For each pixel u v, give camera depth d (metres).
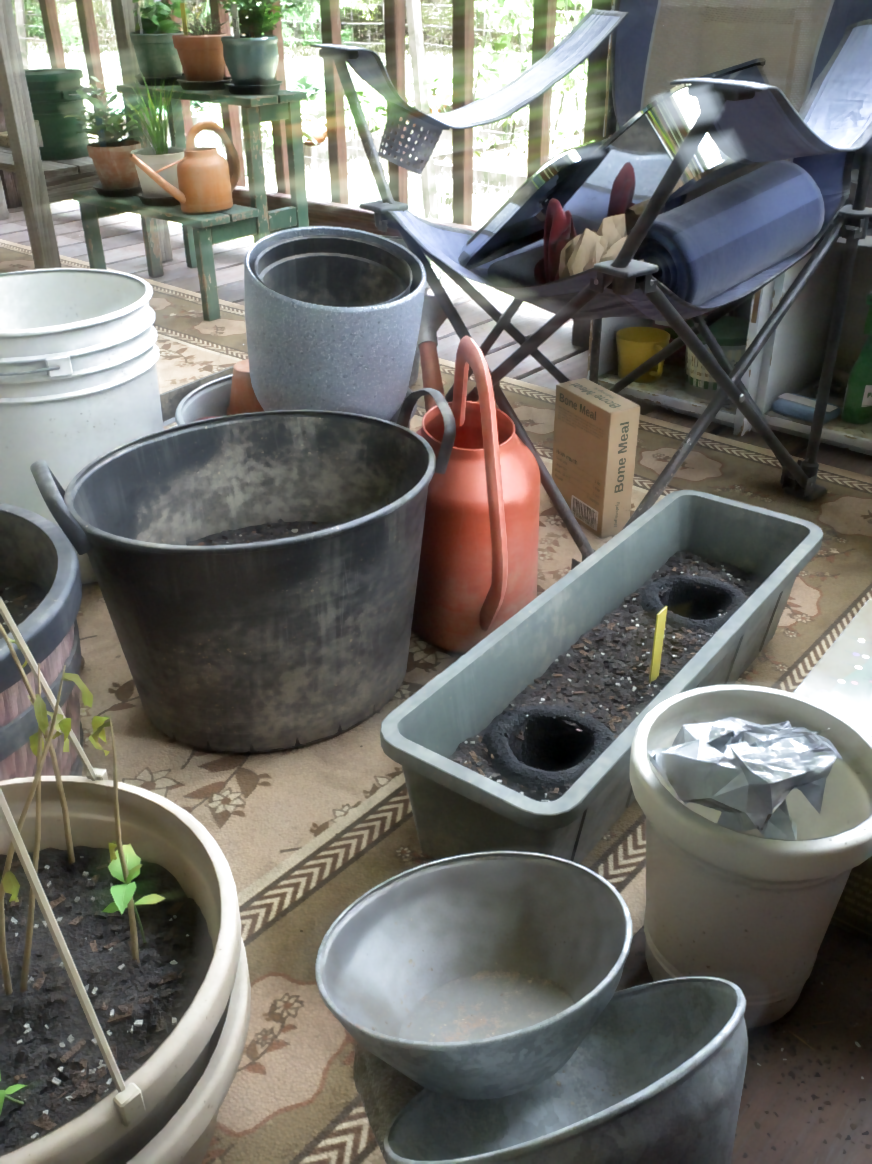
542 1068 0.577
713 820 0.876
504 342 2.287
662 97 1.229
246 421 1.201
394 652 1.122
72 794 0.731
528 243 1.604
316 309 1.204
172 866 0.702
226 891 0.630
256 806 1.023
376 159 1.452
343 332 1.224
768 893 0.715
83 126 2.753
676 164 1.037
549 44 2.196
